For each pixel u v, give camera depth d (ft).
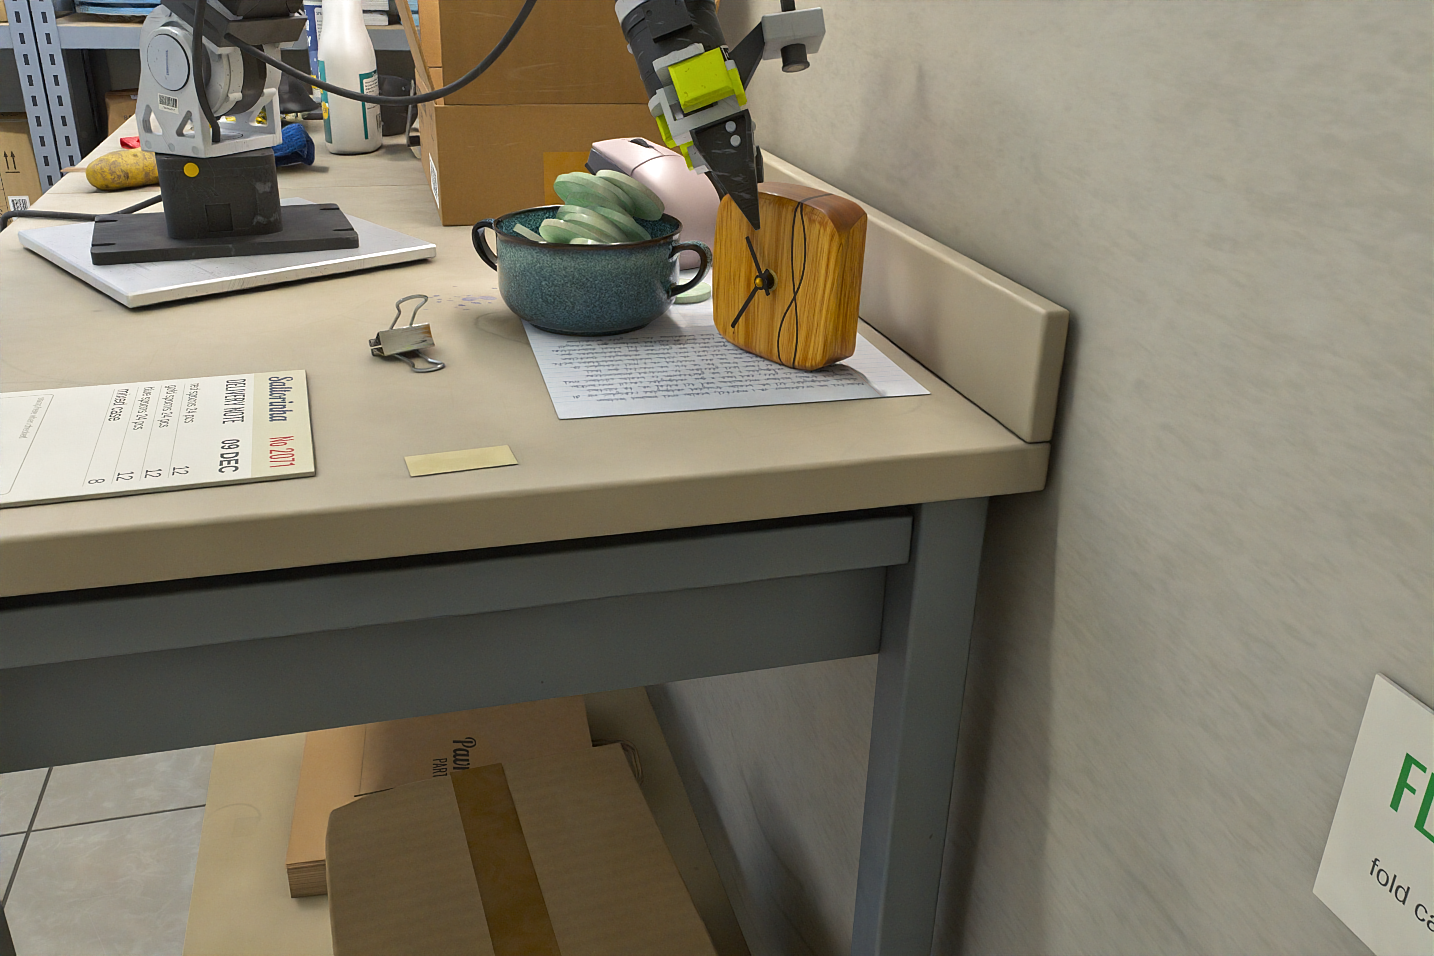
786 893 3.852
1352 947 1.492
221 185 2.848
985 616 2.359
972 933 2.544
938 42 2.335
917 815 2.384
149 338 2.409
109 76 8.998
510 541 1.826
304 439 1.930
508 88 3.289
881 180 2.651
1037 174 2.033
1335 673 1.478
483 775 3.663
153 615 1.812
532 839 3.413
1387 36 1.320
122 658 1.922
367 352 2.367
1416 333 1.318
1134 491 1.847
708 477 1.878
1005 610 2.278
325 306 2.646
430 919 3.126
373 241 3.021
